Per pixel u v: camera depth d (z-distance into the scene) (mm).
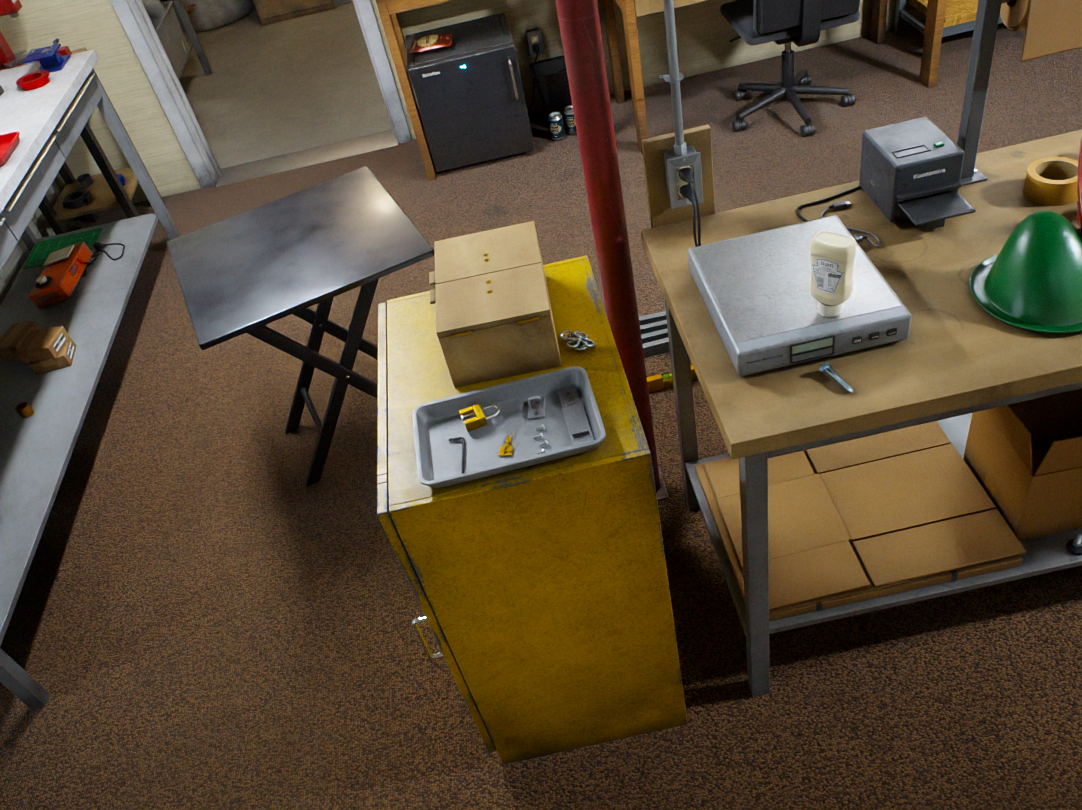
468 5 4138
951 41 4272
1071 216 1714
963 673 2005
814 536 2054
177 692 2342
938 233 1749
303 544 2645
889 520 2048
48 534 2870
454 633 1681
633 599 1686
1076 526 1986
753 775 1923
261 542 2681
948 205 1715
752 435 1447
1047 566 1940
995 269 1571
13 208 2770
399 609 2411
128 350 3572
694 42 4391
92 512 2910
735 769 1939
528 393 1579
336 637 2380
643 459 1437
